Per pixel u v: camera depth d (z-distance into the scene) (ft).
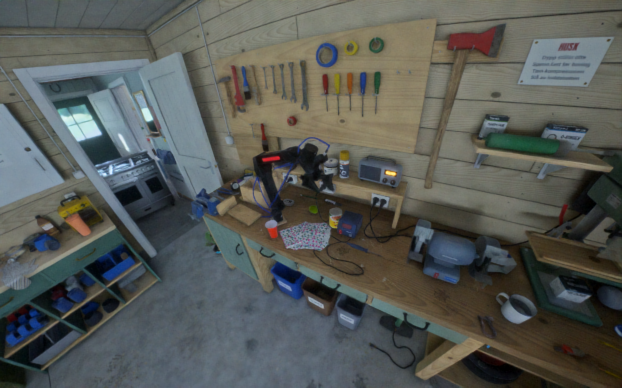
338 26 2.810
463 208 3.213
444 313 2.241
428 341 3.706
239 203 4.871
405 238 3.403
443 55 2.262
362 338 4.456
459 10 2.000
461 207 3.225
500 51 1.937
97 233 4.485
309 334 4.671
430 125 2.874
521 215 2.720
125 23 4.519
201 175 6.925
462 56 2.090
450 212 3.386
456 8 2.005
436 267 2.643
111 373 4.000
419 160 3.251
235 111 4.964
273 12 3.191
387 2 2.330
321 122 3.820
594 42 1.526
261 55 3.698
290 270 6.056
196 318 5.182
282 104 4.080
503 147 2.056
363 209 4.232
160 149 9.032
